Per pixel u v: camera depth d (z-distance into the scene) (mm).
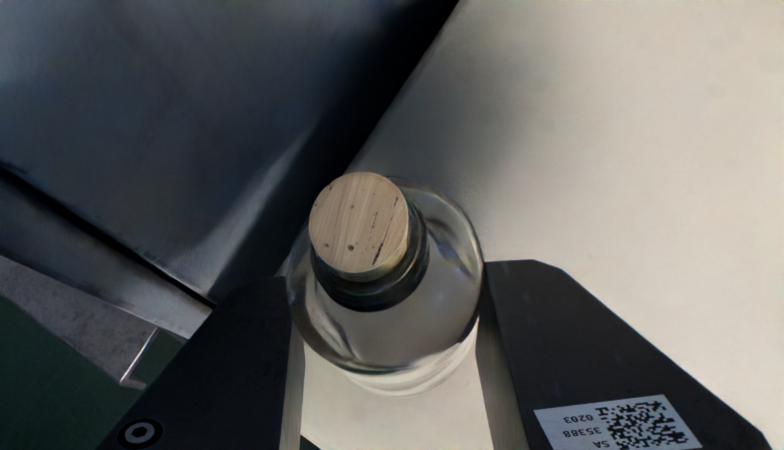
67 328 306
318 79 219
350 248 116
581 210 204
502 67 209
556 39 206
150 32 150
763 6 196
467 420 210
